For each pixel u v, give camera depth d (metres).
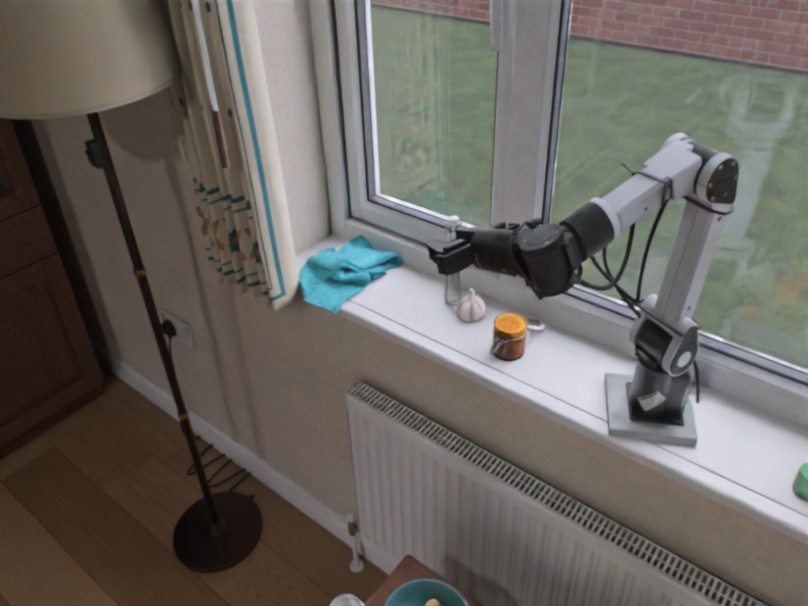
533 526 1.308
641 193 0.863
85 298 2.520
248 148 1.287
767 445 1.097
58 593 1.908
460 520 1.461
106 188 1.984
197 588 1.905
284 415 1.915
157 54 1.189
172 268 1.946
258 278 1.509
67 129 1.972
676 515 1.150
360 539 1.802
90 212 2.136
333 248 1.606
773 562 1.066
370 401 1.496
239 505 2.099
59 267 2.210
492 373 1.259
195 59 1.254
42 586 1.927
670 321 1.039
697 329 1.027
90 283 2.417
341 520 1.962
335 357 1.608
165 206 1.805
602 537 1.199
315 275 1.533
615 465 1.188
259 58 1.230
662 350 1.054
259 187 1.336
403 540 1.660
